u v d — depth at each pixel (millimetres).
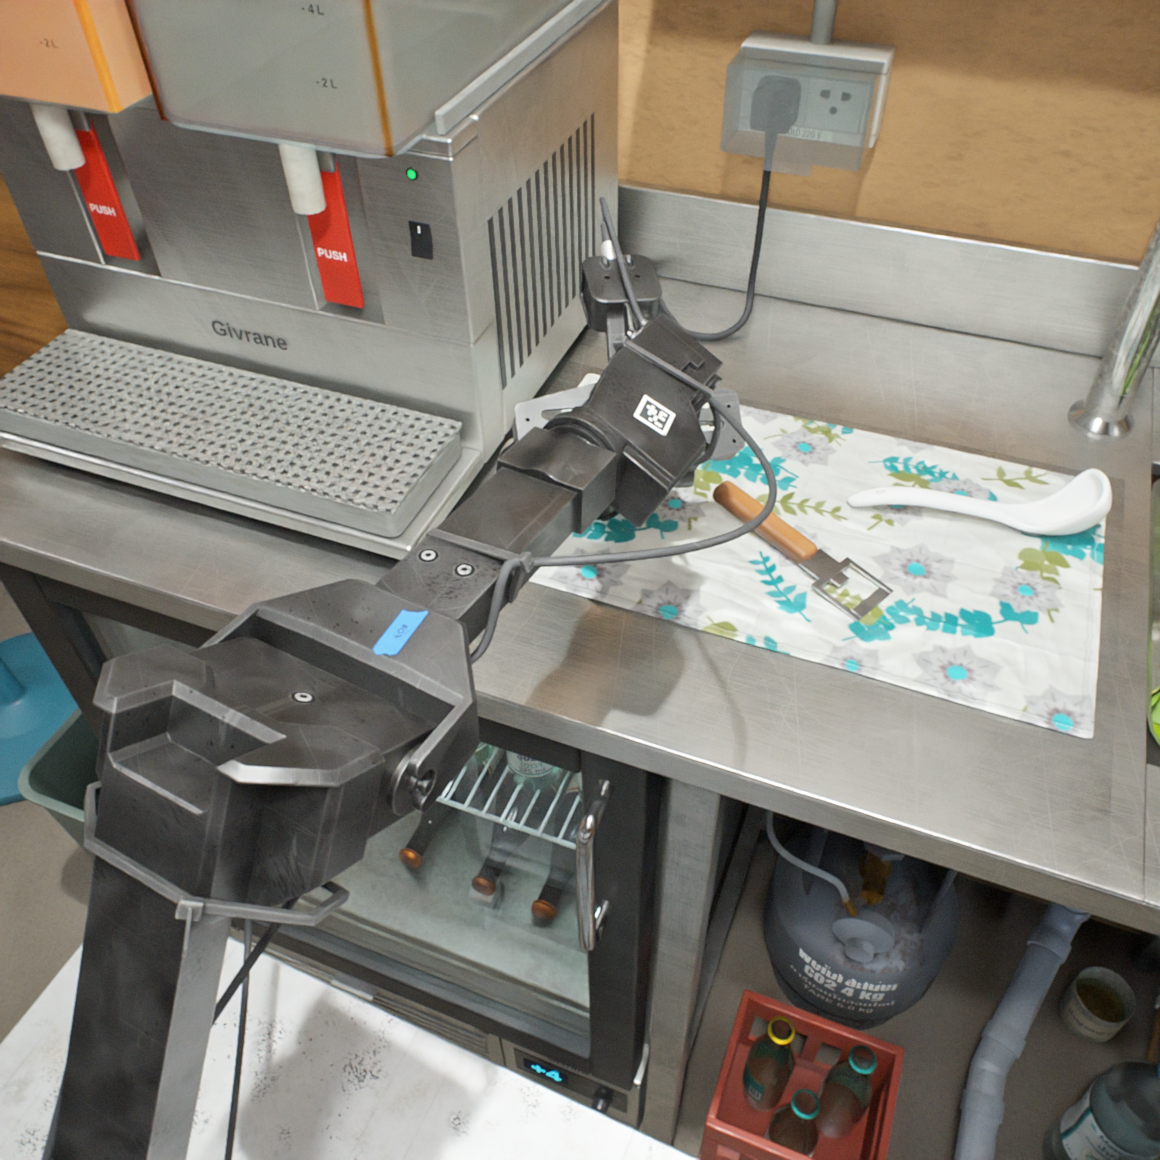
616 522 773
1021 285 901
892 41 823
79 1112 340
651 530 766
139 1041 321
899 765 620
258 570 747
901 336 949
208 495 764
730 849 1600
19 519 790
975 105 832
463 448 795
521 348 810
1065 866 571
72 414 784
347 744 316
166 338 844
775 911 1331
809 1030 1263
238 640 378
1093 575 726
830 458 822
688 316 980
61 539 773
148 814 304
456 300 703
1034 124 825
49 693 1779
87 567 753
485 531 435
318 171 654
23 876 1587
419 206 662
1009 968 1460
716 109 913
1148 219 841
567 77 760
